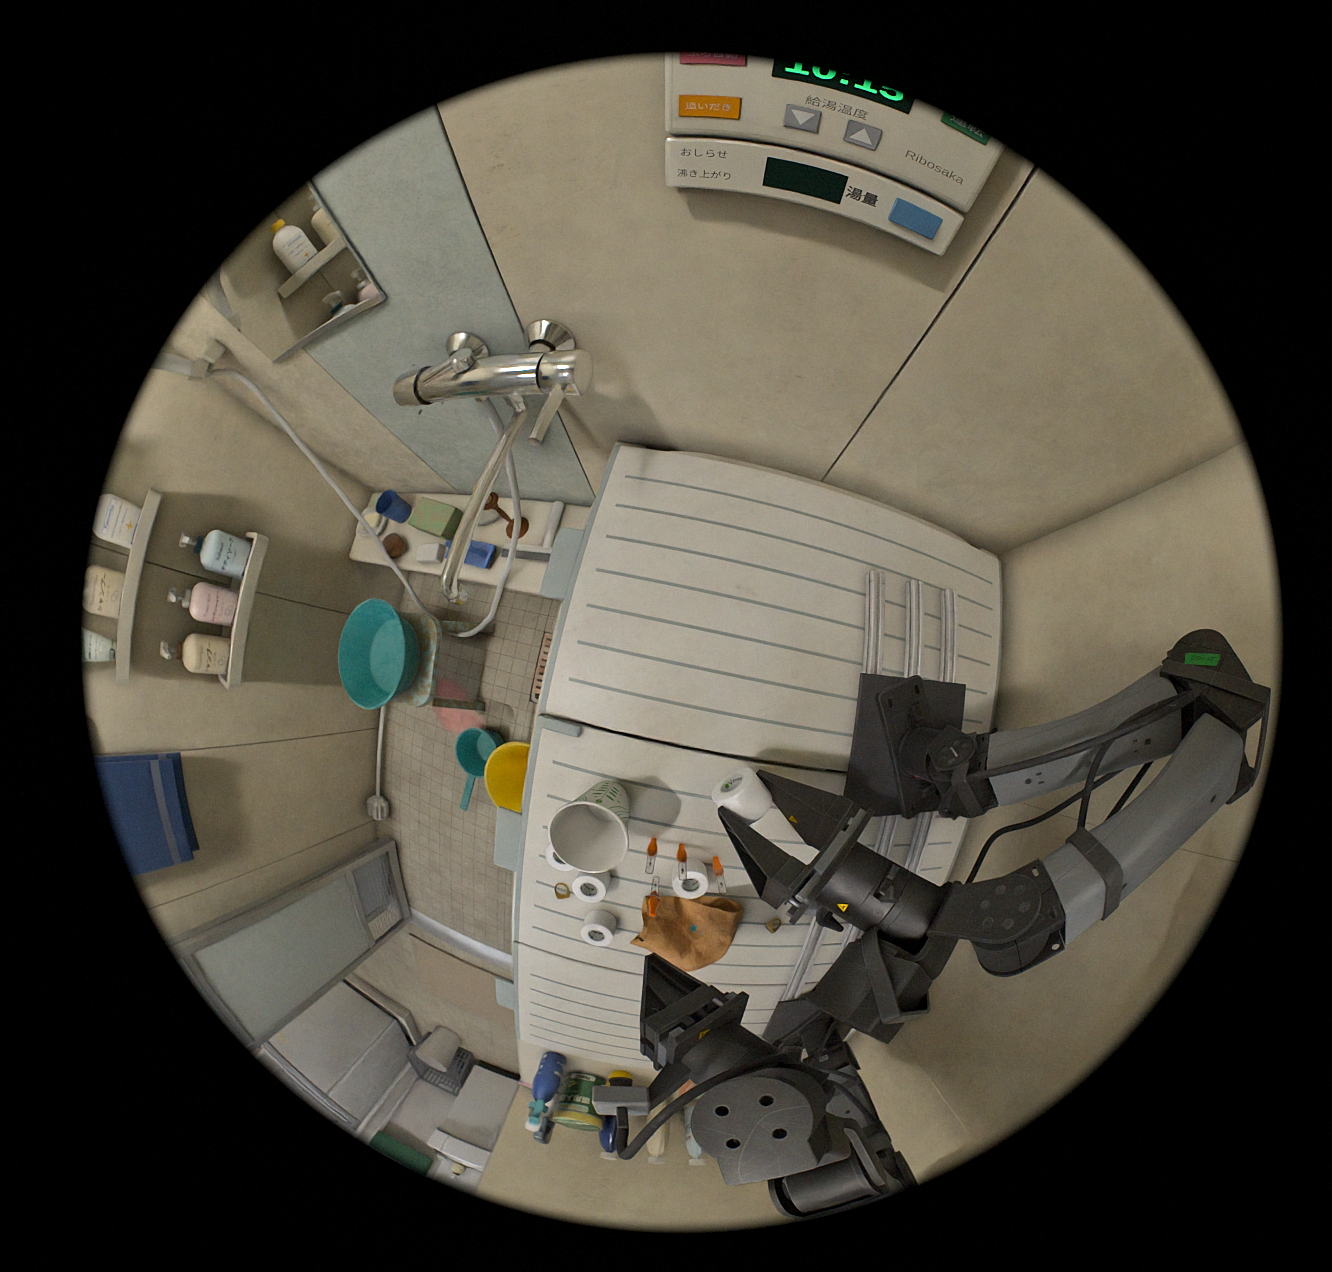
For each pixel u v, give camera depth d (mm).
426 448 500
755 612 417
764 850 227
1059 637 306
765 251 144
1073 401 130
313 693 627
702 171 72
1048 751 169
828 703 407
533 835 383
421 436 457
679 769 396
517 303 210
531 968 354
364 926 575
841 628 417
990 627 422
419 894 861
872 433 324
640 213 119
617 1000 351
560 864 347
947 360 184
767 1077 68
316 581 594
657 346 273
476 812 912
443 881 875
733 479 436
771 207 101
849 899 187
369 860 717
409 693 704
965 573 430
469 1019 772
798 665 411
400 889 827
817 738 402
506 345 270
